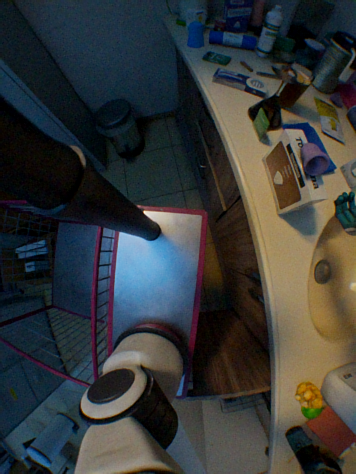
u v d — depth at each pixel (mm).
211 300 1151
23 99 461
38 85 482
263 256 325
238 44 400
